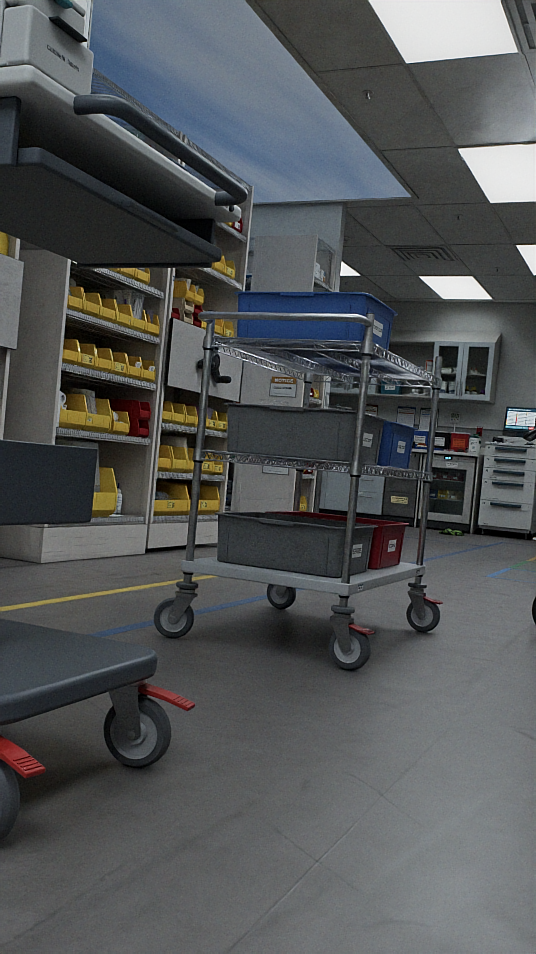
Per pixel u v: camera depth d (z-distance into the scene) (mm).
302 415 2688
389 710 2141
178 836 1317
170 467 5275
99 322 4487
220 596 3714
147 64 5143
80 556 4511
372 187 6965
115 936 1029
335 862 1278
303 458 2596
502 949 1080
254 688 2233
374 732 1945
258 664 2507
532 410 10490
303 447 2690
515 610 4115
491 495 10169
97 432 4571
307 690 2262
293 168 6692
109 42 4911
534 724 2135
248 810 1441
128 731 1576
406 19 4358
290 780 1597
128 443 5112
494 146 5864
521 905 1198
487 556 7159
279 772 1634
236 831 1354
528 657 2985
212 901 1132
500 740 1973
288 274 7017
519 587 5101
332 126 5811
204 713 1971
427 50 4652
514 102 5195
